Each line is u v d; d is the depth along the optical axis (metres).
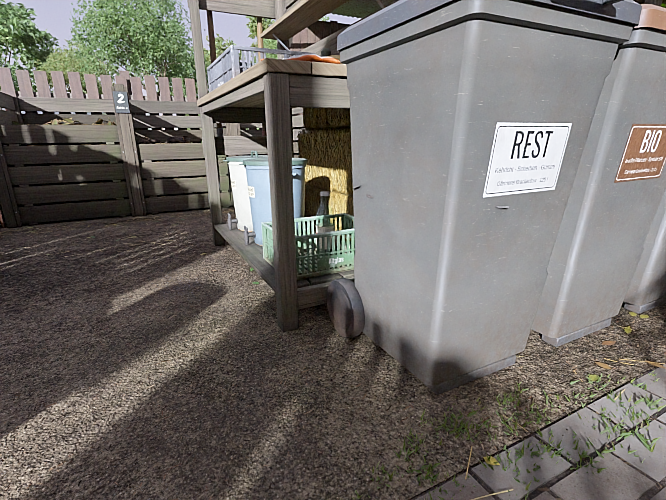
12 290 1.692
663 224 1.257
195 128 4.280
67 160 2.983
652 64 0.891
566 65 0.760
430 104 0.757
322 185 2.229
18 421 0.899
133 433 0.859
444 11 0.663
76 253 2.236
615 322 1.338
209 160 2.200
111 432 0.862
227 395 0.981
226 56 1.690
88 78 3.726
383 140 0.921
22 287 1.725
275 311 1.456
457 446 0.812
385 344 1.089
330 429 0.863
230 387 1.013
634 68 0.865
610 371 1.062
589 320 1.217
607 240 1.096
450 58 0.685
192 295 1.617
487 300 0.919
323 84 1.144
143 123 3.964
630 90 0.894
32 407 0.945
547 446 0.800
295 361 1.128
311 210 2.418
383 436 0.842
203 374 1.070
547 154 0.835
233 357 1.154
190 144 3.362
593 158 0.958
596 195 0.986
